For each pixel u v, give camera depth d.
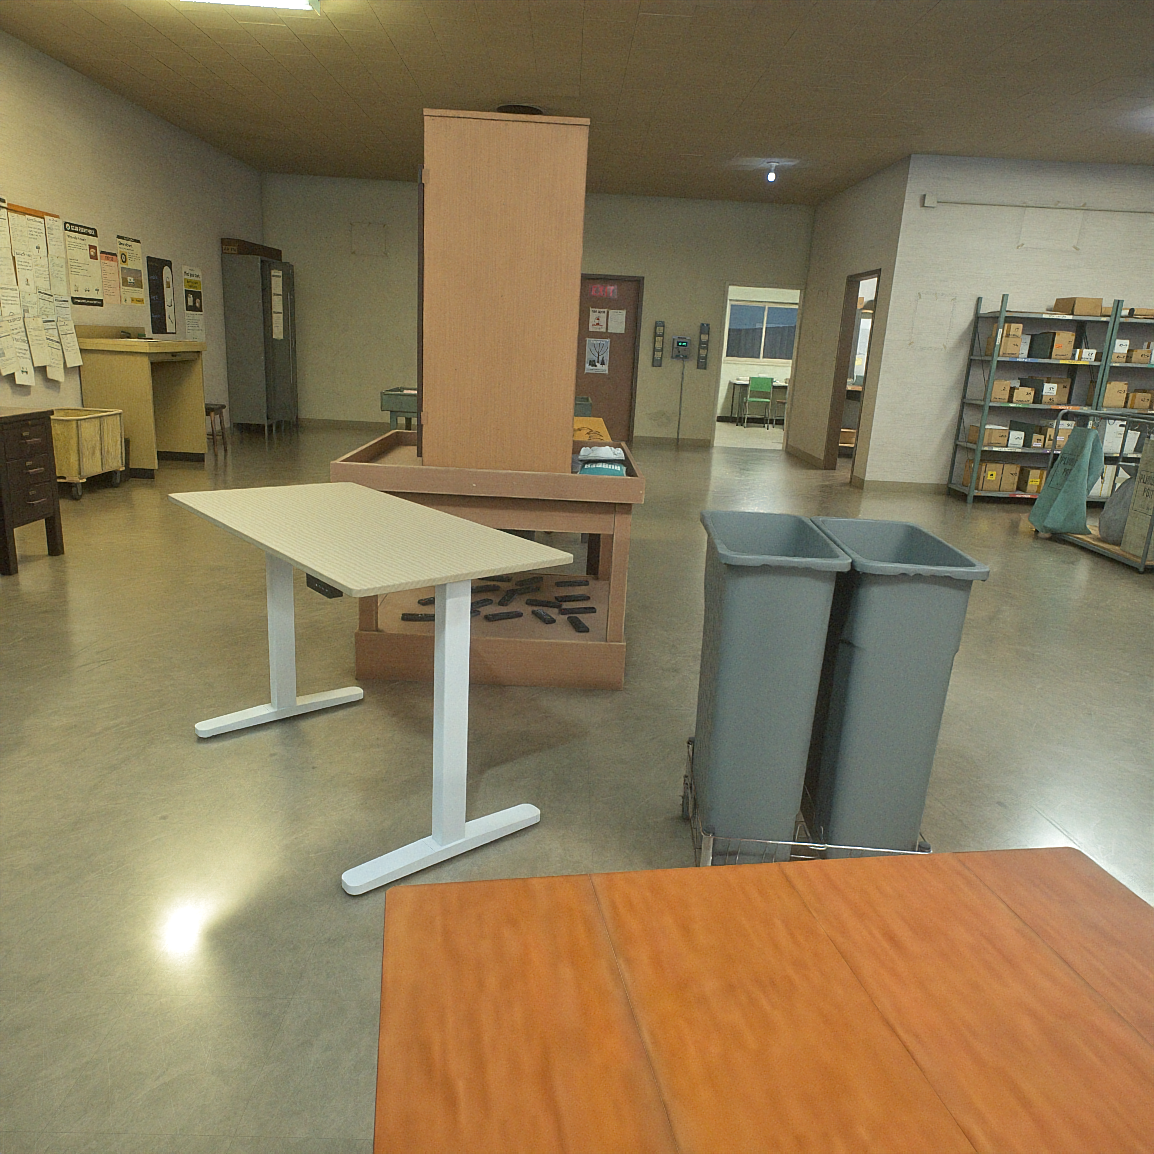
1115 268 8.163
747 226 10.963
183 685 3.183
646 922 0.825
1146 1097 0.663
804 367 11.033
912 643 1.859
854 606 1.887
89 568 4.572
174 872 2.112
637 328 11.251
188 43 5.895
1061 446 8.170
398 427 11.551
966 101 6.230
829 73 5.754
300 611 4.070
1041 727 3.229
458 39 5.479
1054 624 4.517
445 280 3.066
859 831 1.994
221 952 1.854
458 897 0.846
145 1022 1.664
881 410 8.472
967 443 8.283
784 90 6.174
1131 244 8.111
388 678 3.327
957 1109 0.642
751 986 0.751
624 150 8.358
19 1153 1.399
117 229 7.443
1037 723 3.262
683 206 10.896
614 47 5.464
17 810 2.340
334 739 2.828
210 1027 1.659
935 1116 0.635
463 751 2.168
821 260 10.530
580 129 2.946
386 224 10.916
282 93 7.013
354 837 2.293
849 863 0.939
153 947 1.860
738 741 1.947
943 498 8.398
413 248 10.990
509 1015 0.704
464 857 2.231
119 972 1.785
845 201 9.724
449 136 2.949
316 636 3.754
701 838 2.106
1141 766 2.960
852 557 1.846
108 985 1.750
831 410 9.823
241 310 9.785
